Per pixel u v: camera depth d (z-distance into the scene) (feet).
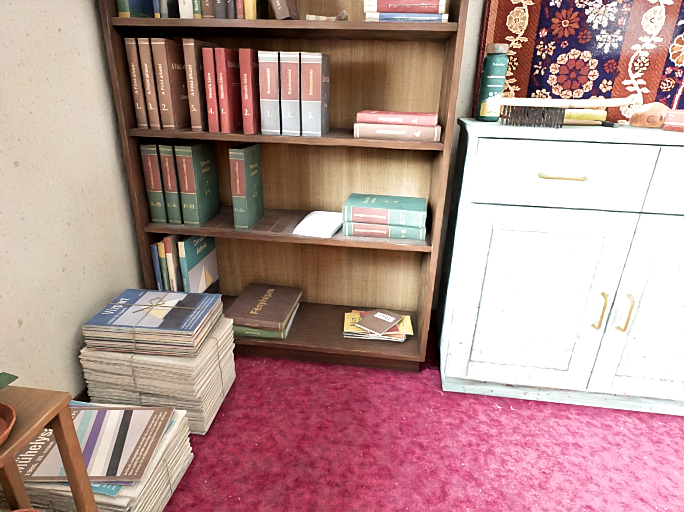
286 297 5.132
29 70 3.054
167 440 3.124
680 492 3.378
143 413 3.319
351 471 3.473
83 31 3.539
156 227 4.336
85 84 3.606
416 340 4.753
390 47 4.270
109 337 3.559
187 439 3.420
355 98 4.494
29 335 3.226
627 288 3.581
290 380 4.503
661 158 3.172
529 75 4.229
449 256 4.396
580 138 3.212
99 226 3.911
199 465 3.485
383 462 3.564
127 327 3.503
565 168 3.284
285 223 4.567
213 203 4.695
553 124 3.766
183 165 4.152
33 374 3.291
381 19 3.516
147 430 3.160
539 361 3.972
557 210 3.411
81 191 3.652
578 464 3.601
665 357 3.796
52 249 3.385
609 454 3.709
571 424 4.028
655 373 3.868
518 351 3.960
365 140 3.748
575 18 3.994
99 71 3.761
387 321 4.901
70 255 3.581
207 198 4.534
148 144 4.208
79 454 2.195
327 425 3.929
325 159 4.777
